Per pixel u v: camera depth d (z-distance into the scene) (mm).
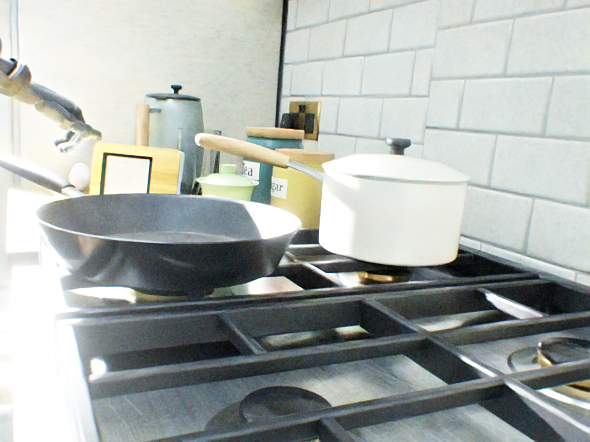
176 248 457
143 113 1003
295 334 515
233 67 1323
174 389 398
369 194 623
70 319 424
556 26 680
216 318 449
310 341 502
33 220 845
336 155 1146
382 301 520
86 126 964
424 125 902
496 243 770
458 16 828
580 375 395
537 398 340
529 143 718
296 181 859
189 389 399
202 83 1299
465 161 820
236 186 834
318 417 301
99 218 653
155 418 359
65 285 508
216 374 356
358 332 532
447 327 563
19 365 416
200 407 376
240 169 1383
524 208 727
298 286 663
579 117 654
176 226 701
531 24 713
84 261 479
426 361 429
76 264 489
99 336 411
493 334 461
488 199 781
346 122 1110
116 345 418
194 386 404
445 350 410
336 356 395
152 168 905
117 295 574
